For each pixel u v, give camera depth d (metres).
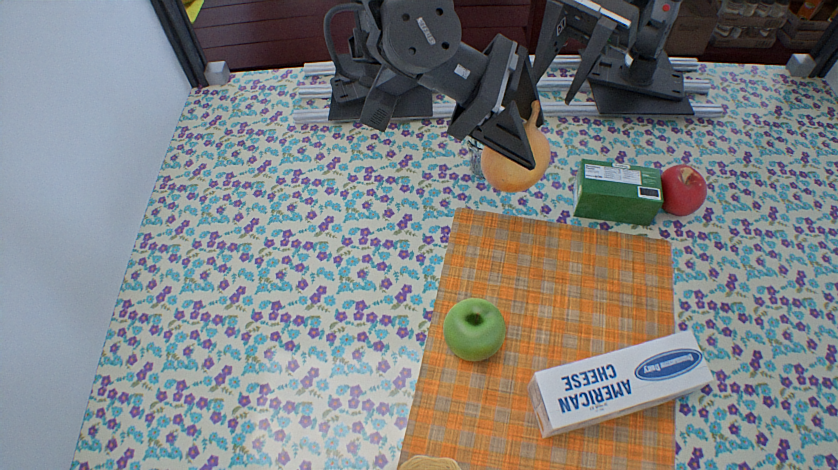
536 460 0.586
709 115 0.880
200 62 0.959
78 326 0.641
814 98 0.909
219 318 0.715
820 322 0.653
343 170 0.855
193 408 0.642
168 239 0.797
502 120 0.502
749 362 0.631
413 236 0.775
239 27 2.321
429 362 0.664
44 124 0.581
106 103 0.714
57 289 0.603
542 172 0.572
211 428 0.626
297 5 2.390
